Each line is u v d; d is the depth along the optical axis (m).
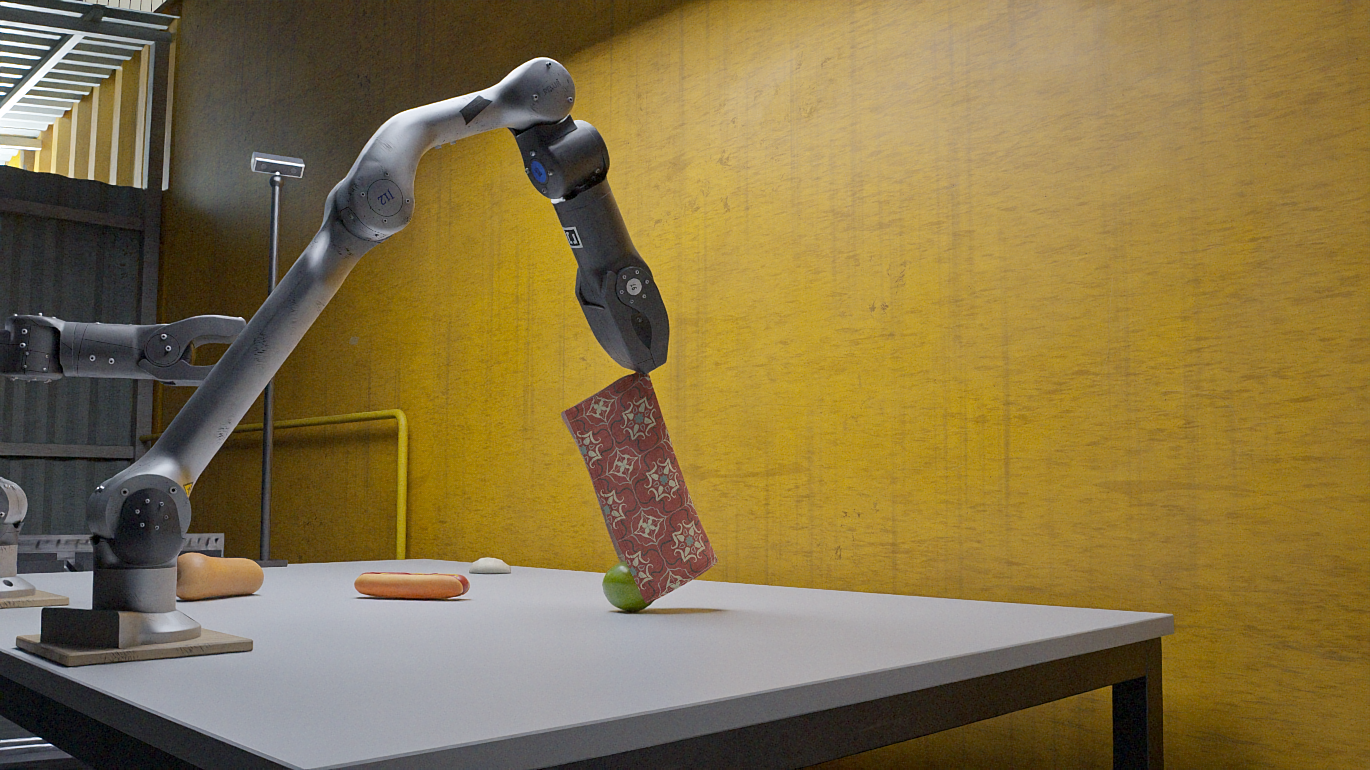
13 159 5.370
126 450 3.655
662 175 1.973
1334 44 1.204
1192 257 1.306
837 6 1.712
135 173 3.991
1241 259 1.265
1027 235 1.462
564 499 2.116
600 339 1.299
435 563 2.153
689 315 1.905
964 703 0.951
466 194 2.418
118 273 3.708
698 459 1.869
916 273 1.582
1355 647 1.158
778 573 1.732
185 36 3.716
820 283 1.705
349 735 0.615
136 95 4.151
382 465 2.605
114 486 0.909
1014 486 1.455
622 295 1.233
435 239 2.497
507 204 2.306
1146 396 1.336
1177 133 1.326
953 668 0.925
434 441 2.451
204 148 3.523
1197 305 1.299
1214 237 1.289
